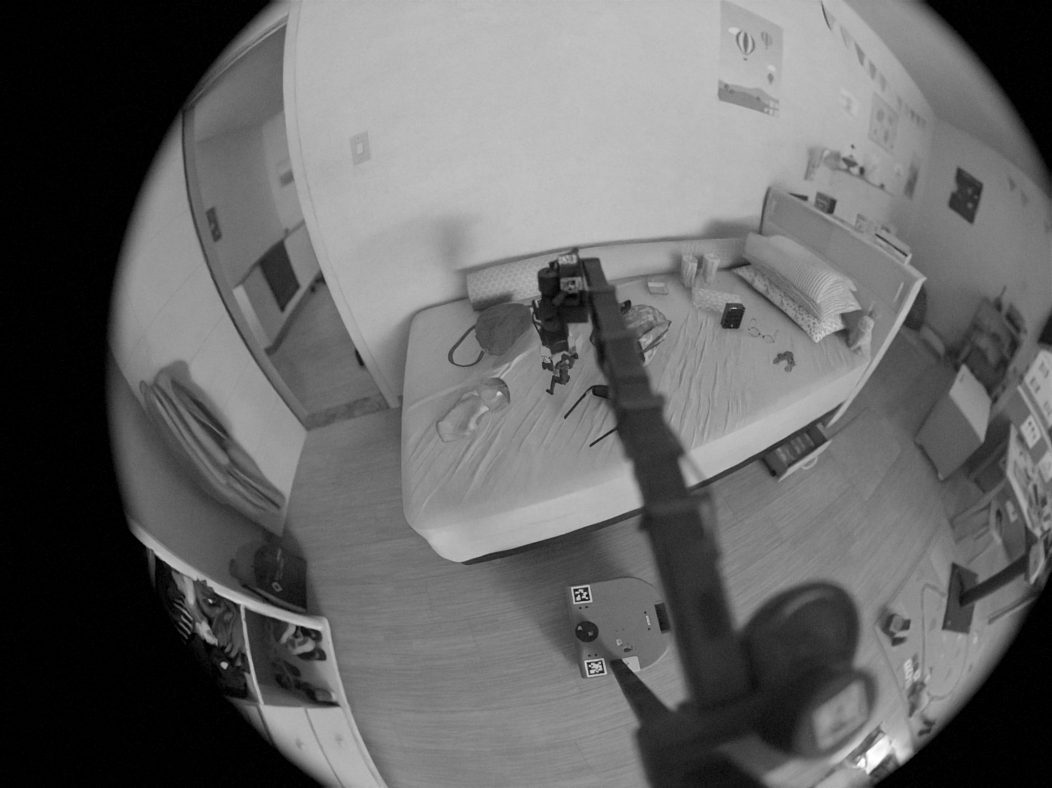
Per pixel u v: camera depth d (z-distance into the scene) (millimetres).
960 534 809
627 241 1429
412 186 904
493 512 672
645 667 672
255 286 1548
